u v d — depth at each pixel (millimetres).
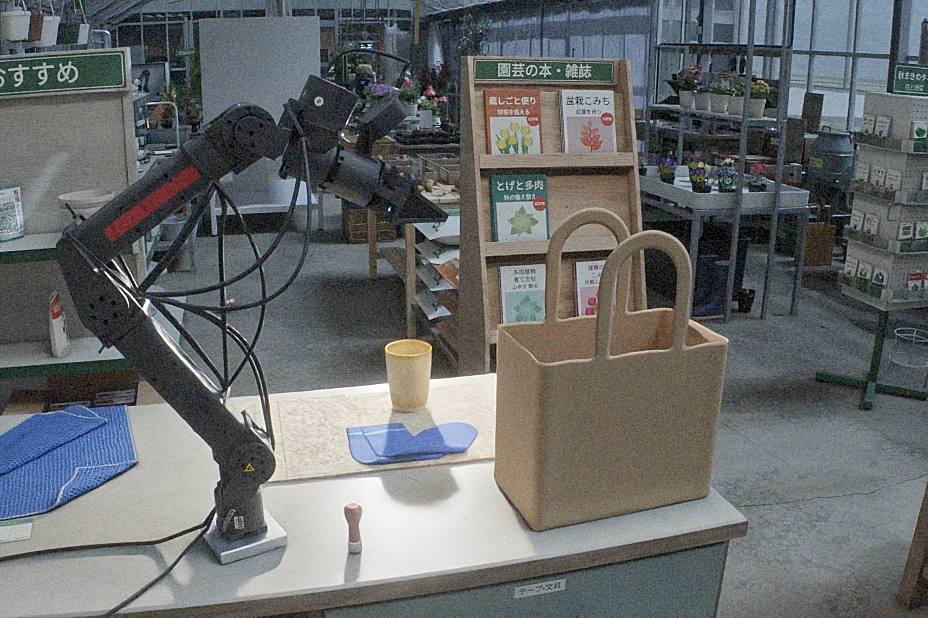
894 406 3530
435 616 1012
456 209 3990
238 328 4482
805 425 3355
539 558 1026
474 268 2985
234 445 981
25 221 2590
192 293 861
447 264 3586
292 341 4293
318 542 1046
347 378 3819
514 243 2936
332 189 938
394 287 5294
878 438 3223
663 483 1126
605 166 3037
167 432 1339
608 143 3054
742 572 2373
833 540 2520
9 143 2501
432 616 1010
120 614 890
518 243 2940
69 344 2623
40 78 2439
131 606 897
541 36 12332
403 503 1145
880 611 2157
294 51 6410
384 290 5225
